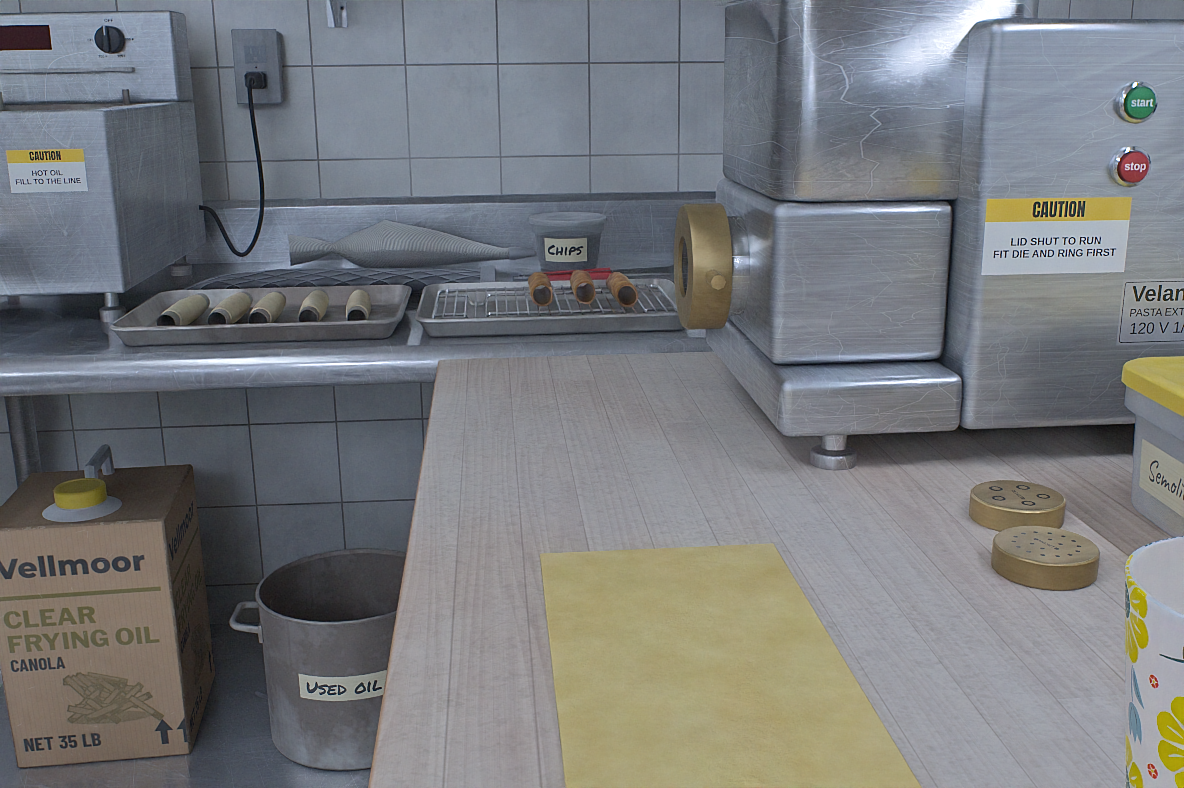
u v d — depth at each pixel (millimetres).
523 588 699
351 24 1891
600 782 502
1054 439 971
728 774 506
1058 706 563
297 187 1951
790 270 884
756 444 965
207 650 1848
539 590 696
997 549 710
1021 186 842
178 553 1669
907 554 743
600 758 519
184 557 1710
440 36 1908
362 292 1477
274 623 1609
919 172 873
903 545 757
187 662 1689
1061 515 778
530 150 1970
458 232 1951
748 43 947
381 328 1347
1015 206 845
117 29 1682
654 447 960
